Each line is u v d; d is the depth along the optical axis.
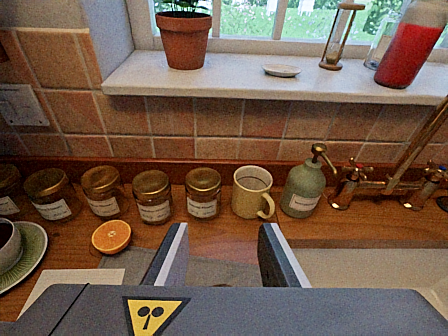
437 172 0.494
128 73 0.465
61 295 0.053
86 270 0.415
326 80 0.480
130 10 0.552
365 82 0.481
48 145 0.525
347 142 0.533
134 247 0.453
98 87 0.438
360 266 0.583
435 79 0.517
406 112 0.483
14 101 0.445
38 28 0.375
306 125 0.501
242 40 0.600
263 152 0.549
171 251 0.091
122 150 0.539
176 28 0.424
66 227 0.482
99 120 0.485
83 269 0.416
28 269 0.397
